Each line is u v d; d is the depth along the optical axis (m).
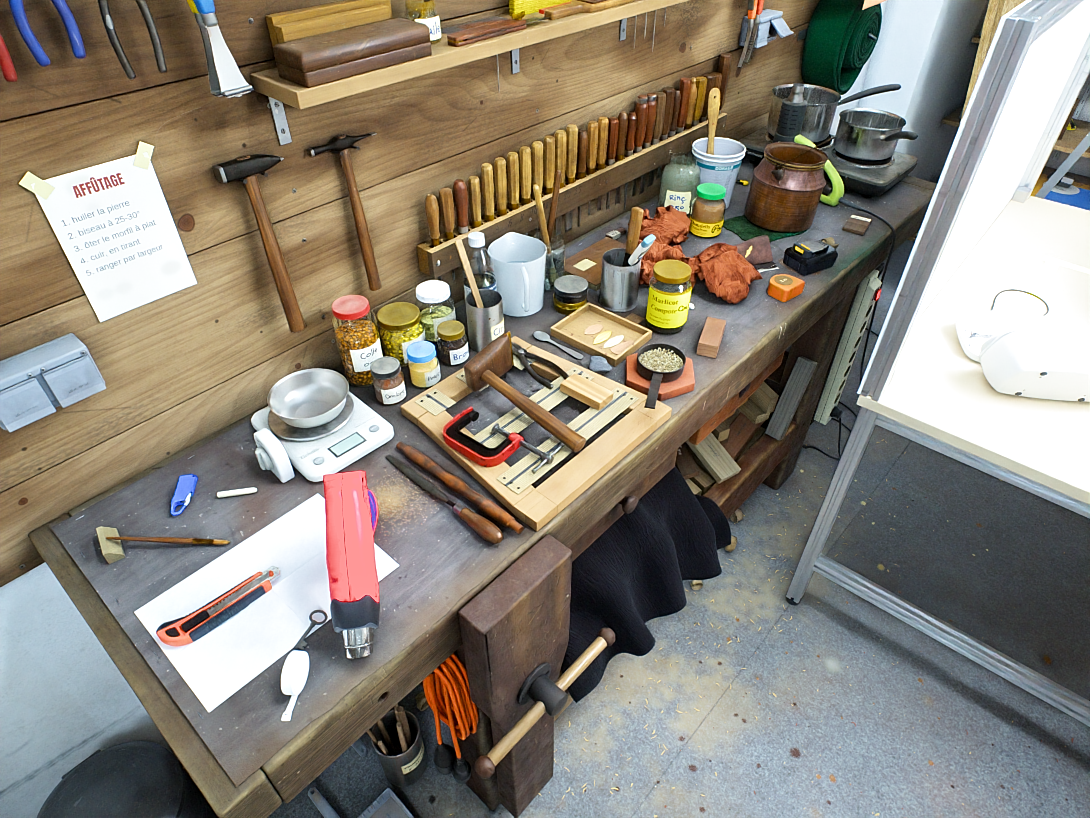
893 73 2.790
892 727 1.736
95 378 1.001
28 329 0.957
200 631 0.929
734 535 2.185
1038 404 1.472
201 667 0.906
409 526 1.084
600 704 1.775
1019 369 1.397
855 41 2.199
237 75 0.951
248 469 1.174
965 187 1.163
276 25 0.996
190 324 1.130
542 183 1.563
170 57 0.938
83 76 0.875
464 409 1.292
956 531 2.203
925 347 1.623
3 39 0.803
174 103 0.967
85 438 1.085
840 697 1.793
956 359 1.589
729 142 1.898
